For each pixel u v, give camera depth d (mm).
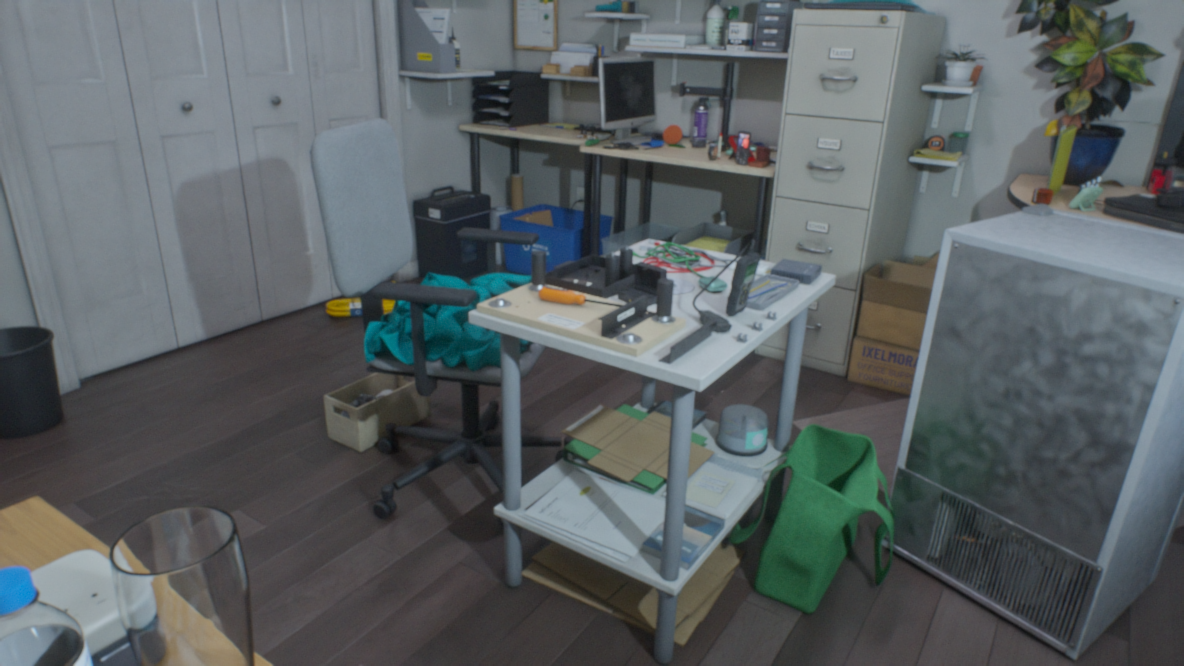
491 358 1882
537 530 1697
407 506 2124
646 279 1686
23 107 2433
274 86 3133
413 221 3904
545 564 1888
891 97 2611
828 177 2807
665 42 3472
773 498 2079
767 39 3236
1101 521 1548
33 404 2389
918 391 1820
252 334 3225
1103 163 2741
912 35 2657
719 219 3856
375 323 1941
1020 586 1731
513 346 1599
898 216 3141
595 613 1760
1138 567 1737
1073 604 1627
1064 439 1573
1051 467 1606
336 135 1860
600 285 1748
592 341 1428
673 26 3690
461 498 2166
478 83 4034
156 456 2324
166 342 2997
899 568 1939
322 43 3280
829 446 1993
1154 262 1490
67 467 2255
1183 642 1728
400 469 2297
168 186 2868
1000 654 1679
